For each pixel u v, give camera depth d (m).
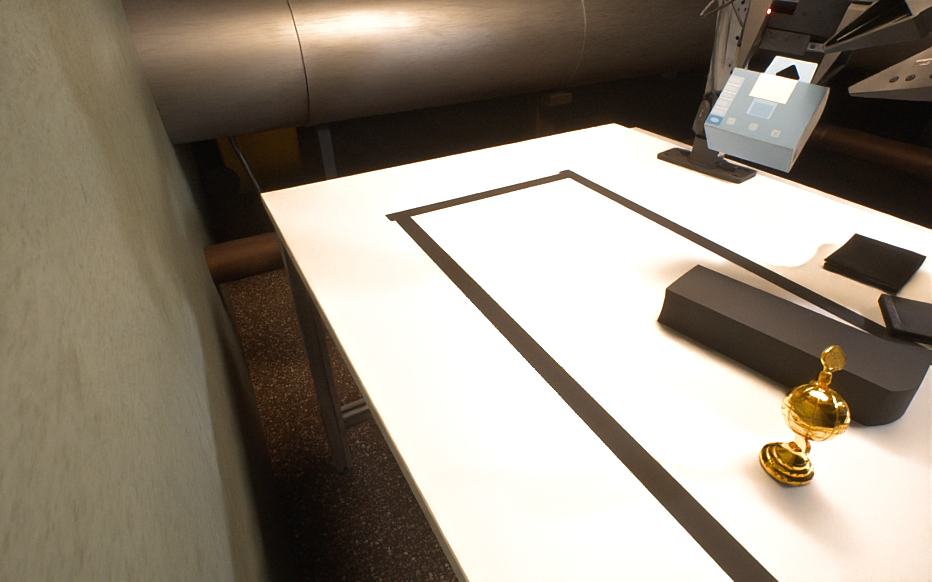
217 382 0.740
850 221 0.843
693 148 1.036
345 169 3.358
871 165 3.344
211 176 2.852
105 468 0.226
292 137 2.994
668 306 0.600
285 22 1.271
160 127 1.142
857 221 0.843
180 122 1.271
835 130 2.177
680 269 0.721
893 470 0.443
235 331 1.664
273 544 0.825
